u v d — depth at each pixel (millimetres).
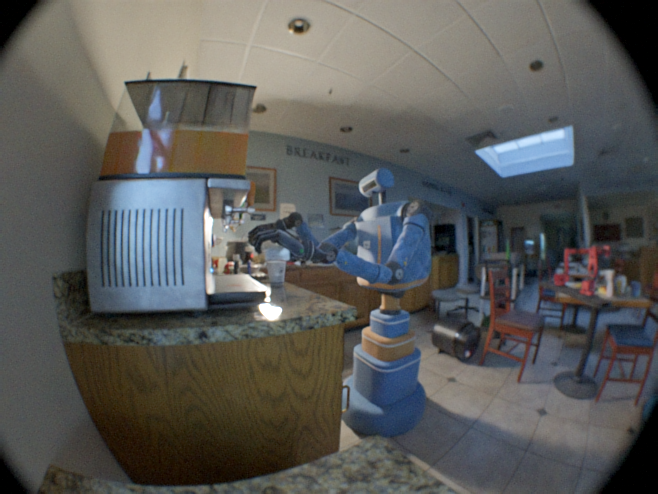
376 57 1317
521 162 3039
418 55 1198
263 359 381
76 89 161
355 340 2344
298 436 410
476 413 858
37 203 149
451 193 4745
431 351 1848
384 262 1011
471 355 1495
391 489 154
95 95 234
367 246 1126
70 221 259
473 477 431
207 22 830
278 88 1775
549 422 471
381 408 941
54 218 203
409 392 1014
